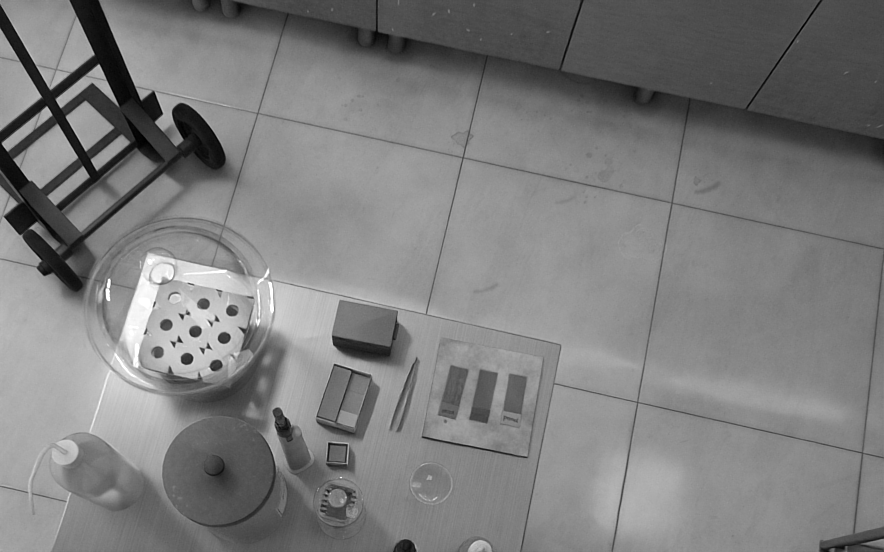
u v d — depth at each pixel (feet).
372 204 6.646
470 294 6.490
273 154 6.729
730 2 5.578
